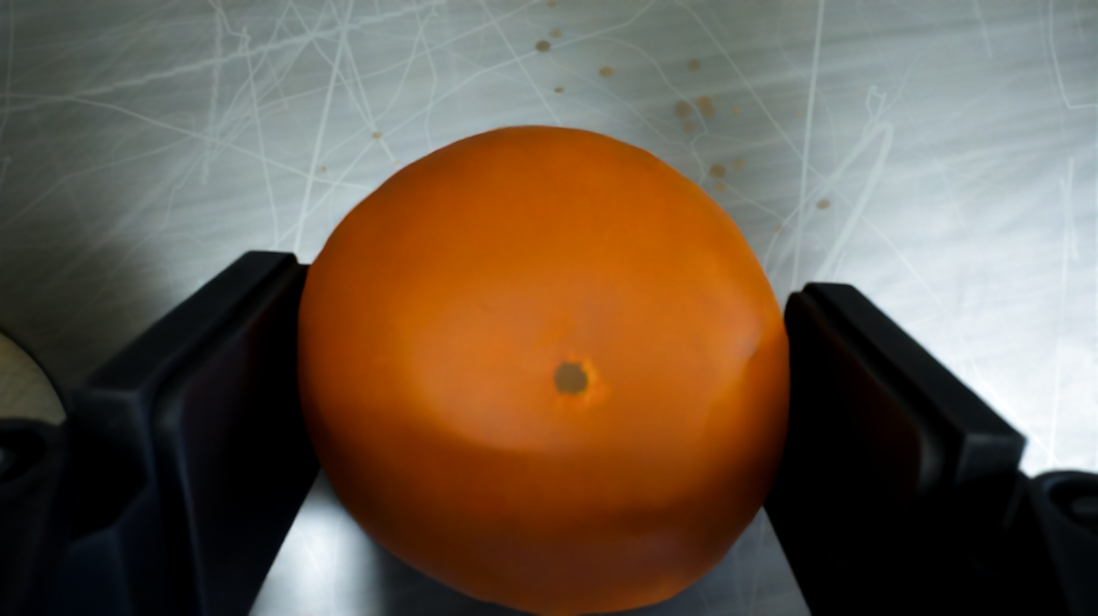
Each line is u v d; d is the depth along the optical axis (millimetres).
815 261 127
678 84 129
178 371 63
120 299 122
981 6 132
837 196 128
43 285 122
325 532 121
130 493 58
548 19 129
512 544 73
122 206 124
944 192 129
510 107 127
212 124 125
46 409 115
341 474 78
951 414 62
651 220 75
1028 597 52
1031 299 128
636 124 128
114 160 124
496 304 72
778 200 128
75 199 123
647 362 72
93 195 123
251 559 77
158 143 125
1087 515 55
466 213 73
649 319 73
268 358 79
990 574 56
